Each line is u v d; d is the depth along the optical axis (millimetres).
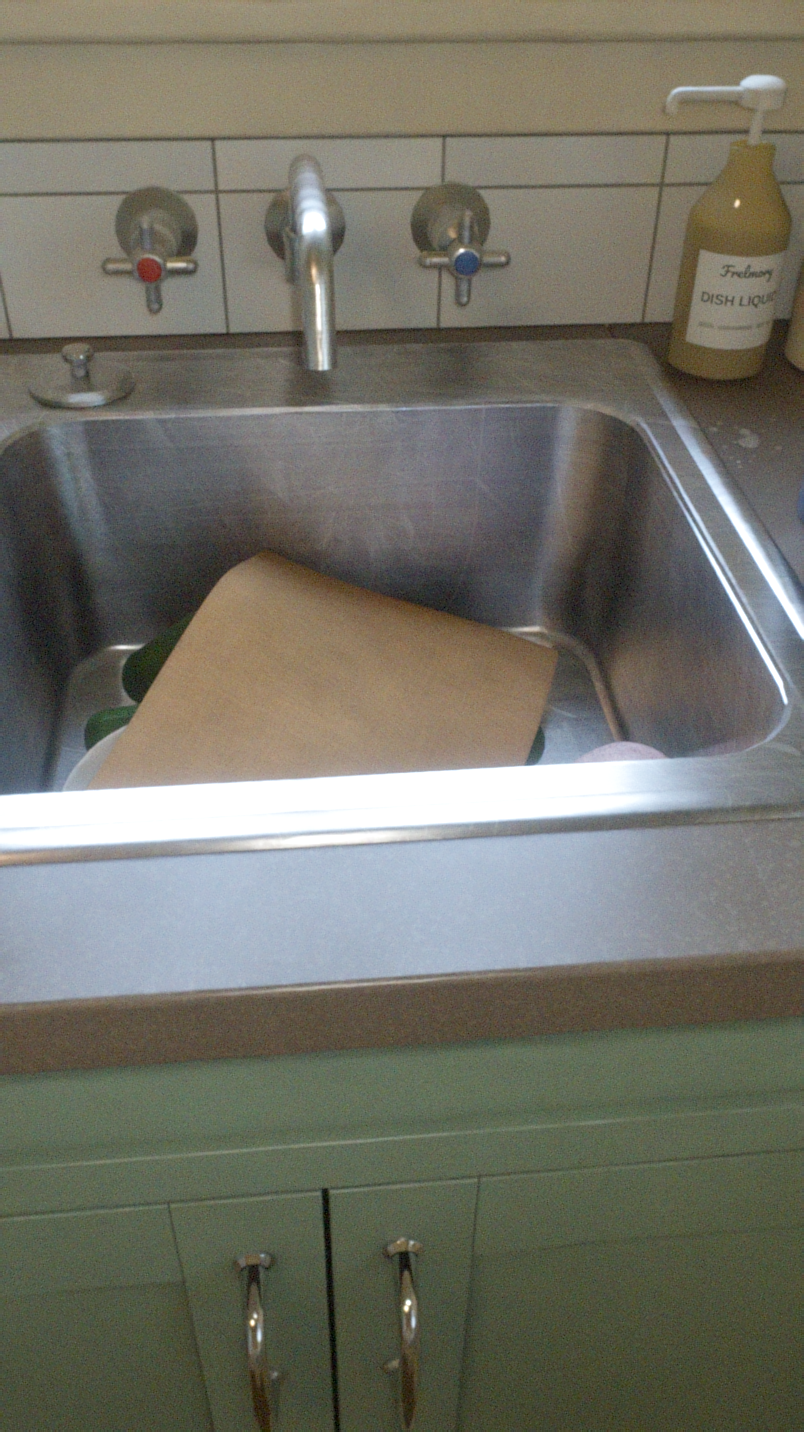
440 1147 551
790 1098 561
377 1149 547
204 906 454
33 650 764
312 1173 554
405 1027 443
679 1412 783
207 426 782
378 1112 542
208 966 432
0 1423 698
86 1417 704
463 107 796
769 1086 560
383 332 887
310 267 629
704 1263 661
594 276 880
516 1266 642
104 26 729
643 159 833
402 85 784
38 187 807
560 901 458
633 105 805
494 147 819
